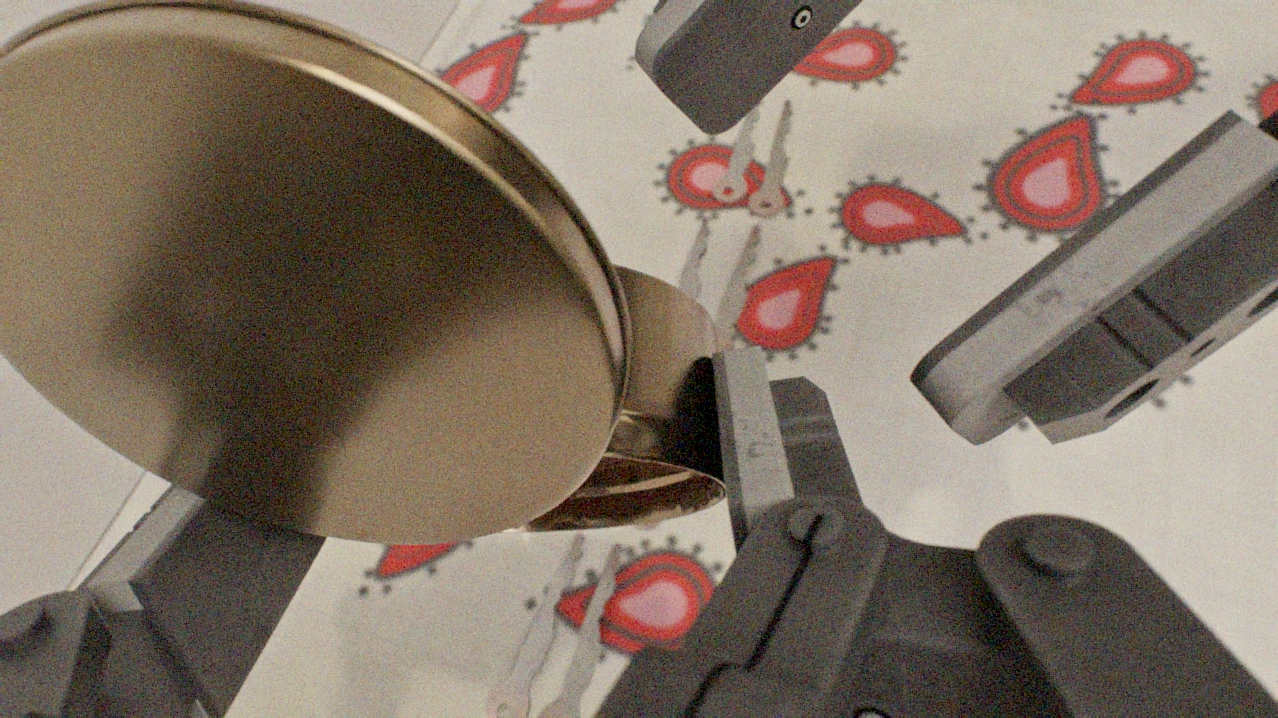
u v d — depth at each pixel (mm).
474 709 238
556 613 248
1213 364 258
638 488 145
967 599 70
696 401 107
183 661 94
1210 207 74
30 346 82
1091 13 337
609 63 363
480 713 237
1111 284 77
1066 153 305
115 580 90
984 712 69
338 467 90
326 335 75
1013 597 63
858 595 66
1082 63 325
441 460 87
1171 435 249
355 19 335
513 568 257
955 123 319
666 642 240
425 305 71
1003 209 297
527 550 259
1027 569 65
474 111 63
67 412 89
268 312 74
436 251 67
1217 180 74
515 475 87
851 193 310
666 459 98
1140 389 86
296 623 258
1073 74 323
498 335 73
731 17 113
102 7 60
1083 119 312
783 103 337
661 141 336
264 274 71
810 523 73
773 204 310
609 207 323
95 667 81
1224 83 311
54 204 68
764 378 103
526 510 91
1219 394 253
